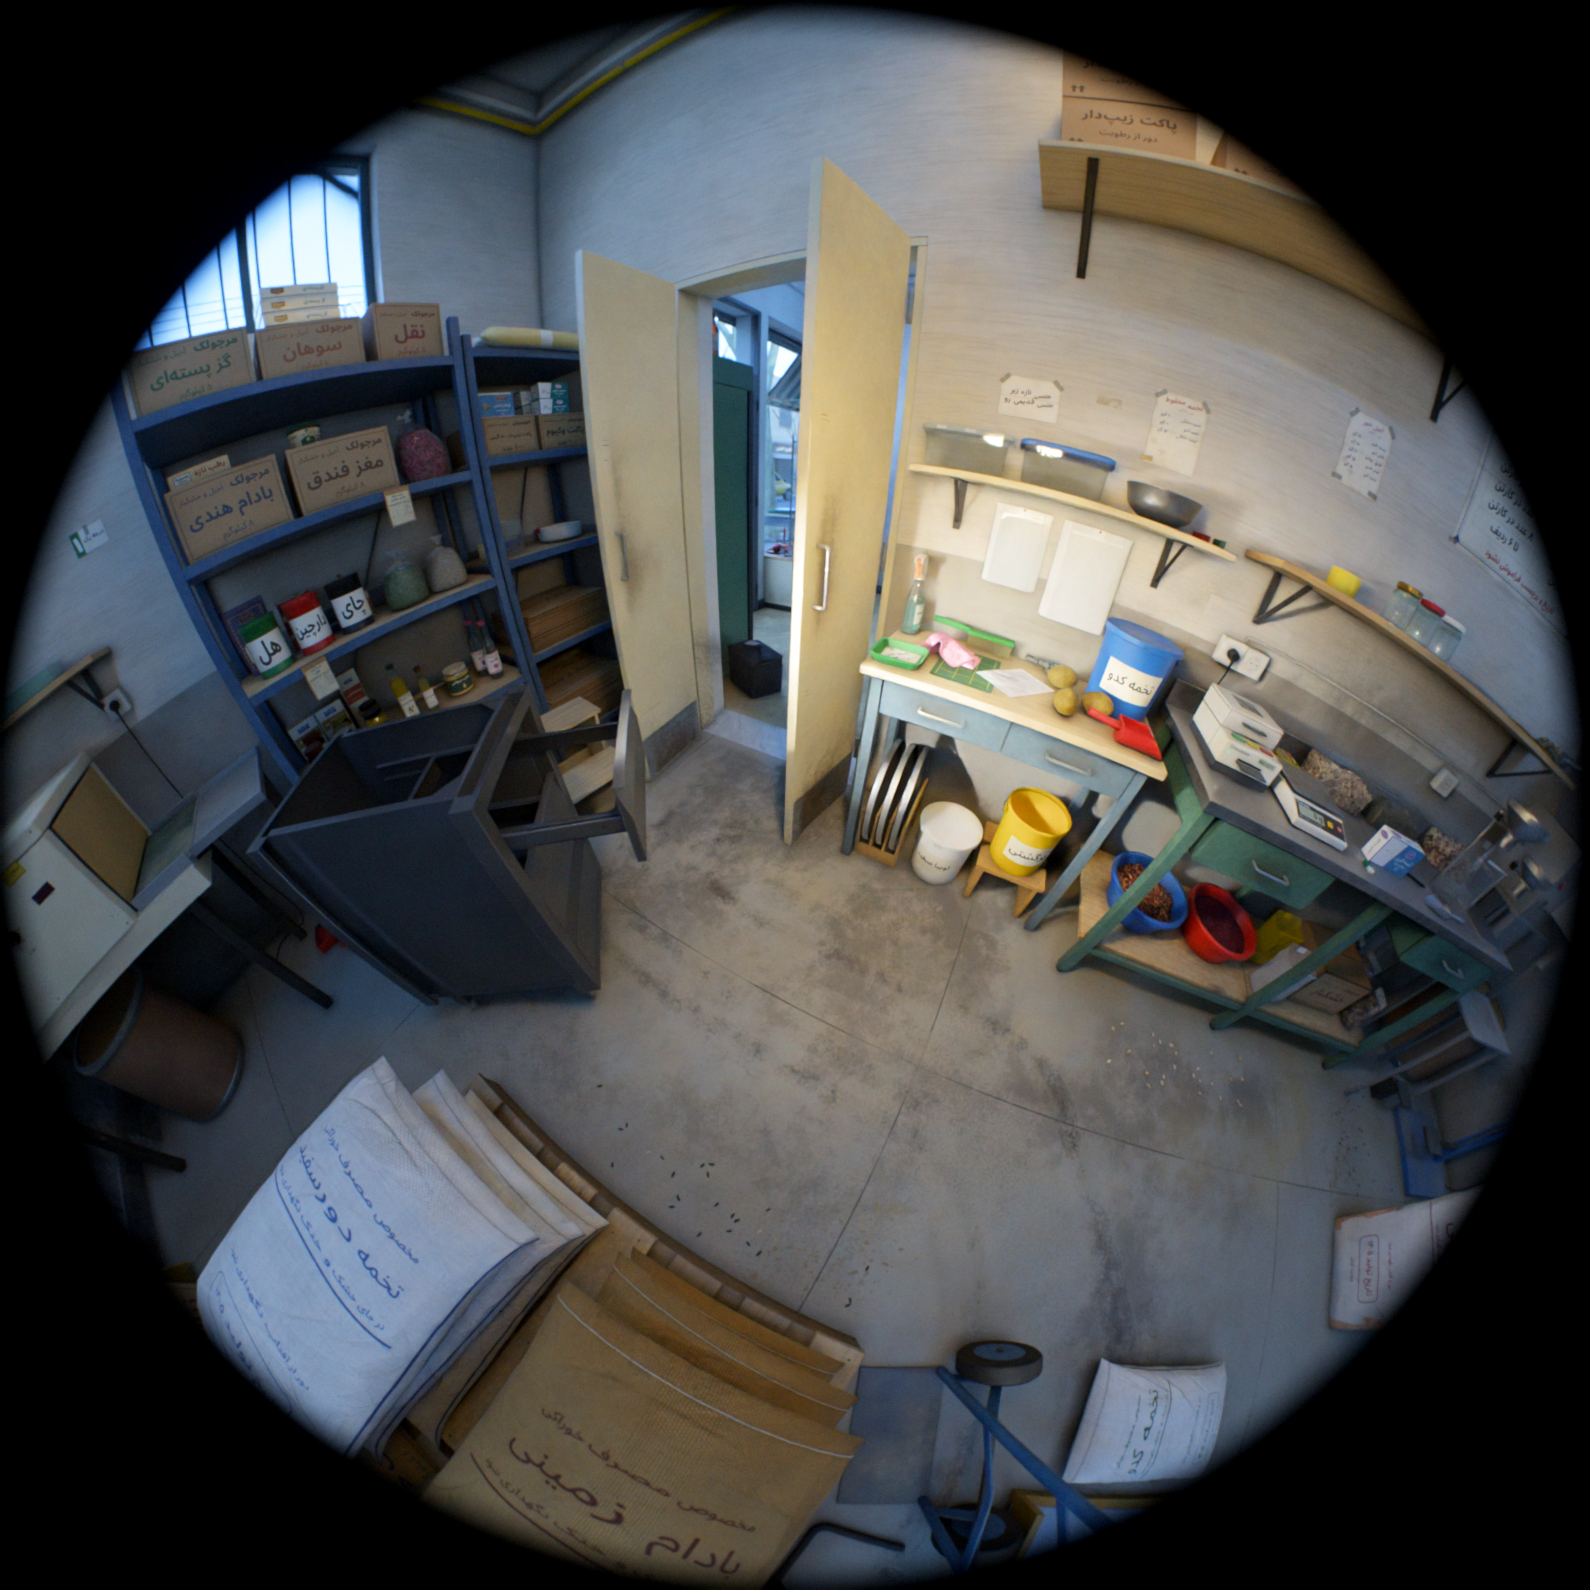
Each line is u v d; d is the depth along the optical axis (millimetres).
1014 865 1333
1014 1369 358
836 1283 641
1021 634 1215
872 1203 793
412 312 546
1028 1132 898
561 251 842
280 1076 717
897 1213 770
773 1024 1170
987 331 697
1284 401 398
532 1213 487
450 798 587
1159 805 1250
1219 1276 438
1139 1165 762
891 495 3805
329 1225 247
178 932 657
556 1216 508
